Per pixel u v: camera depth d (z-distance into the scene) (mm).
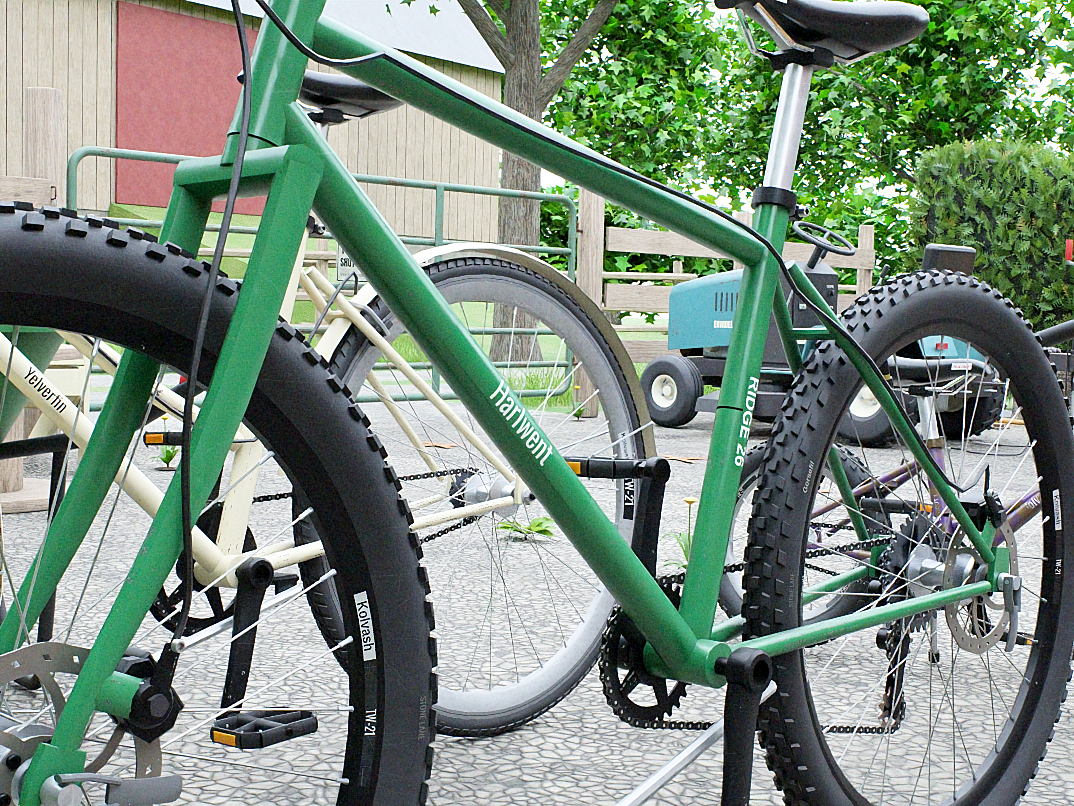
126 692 850
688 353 8078
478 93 1101
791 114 1382
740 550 3806
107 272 875
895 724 1628
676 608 1360
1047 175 9657
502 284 2127
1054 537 1789
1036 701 1757
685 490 5085
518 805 1812
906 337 1531
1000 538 2440
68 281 862
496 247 2110
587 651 2235
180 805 1786
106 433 957
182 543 872
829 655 2661
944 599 1483
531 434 1137
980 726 2227
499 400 1113
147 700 855
